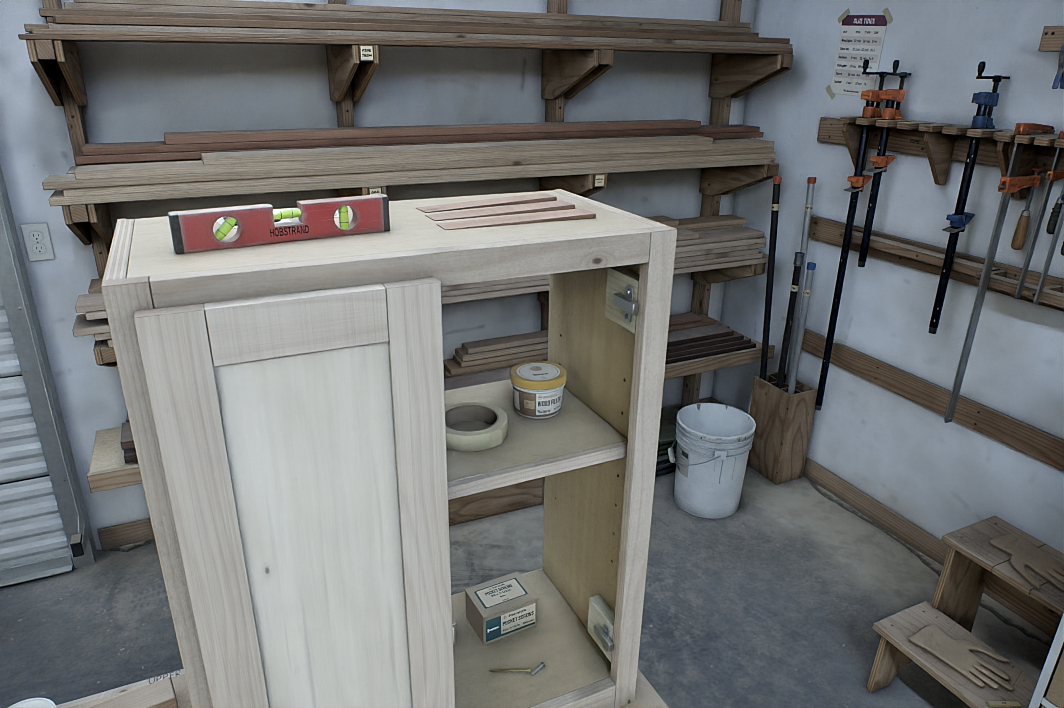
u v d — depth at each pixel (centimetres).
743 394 346.9
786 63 270.4
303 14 214.9
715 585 249.9
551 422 106.1
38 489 239.2
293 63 235.3
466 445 97.5
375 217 82.9
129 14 191.0
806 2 279.0
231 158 202.8
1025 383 225.1
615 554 110.5
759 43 267.7
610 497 109.3
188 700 114.7
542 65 270.5
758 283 326.5
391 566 84.9
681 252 280.9
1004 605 240.5
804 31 282.0
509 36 227.2
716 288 346.4
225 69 227.5
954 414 246.6
